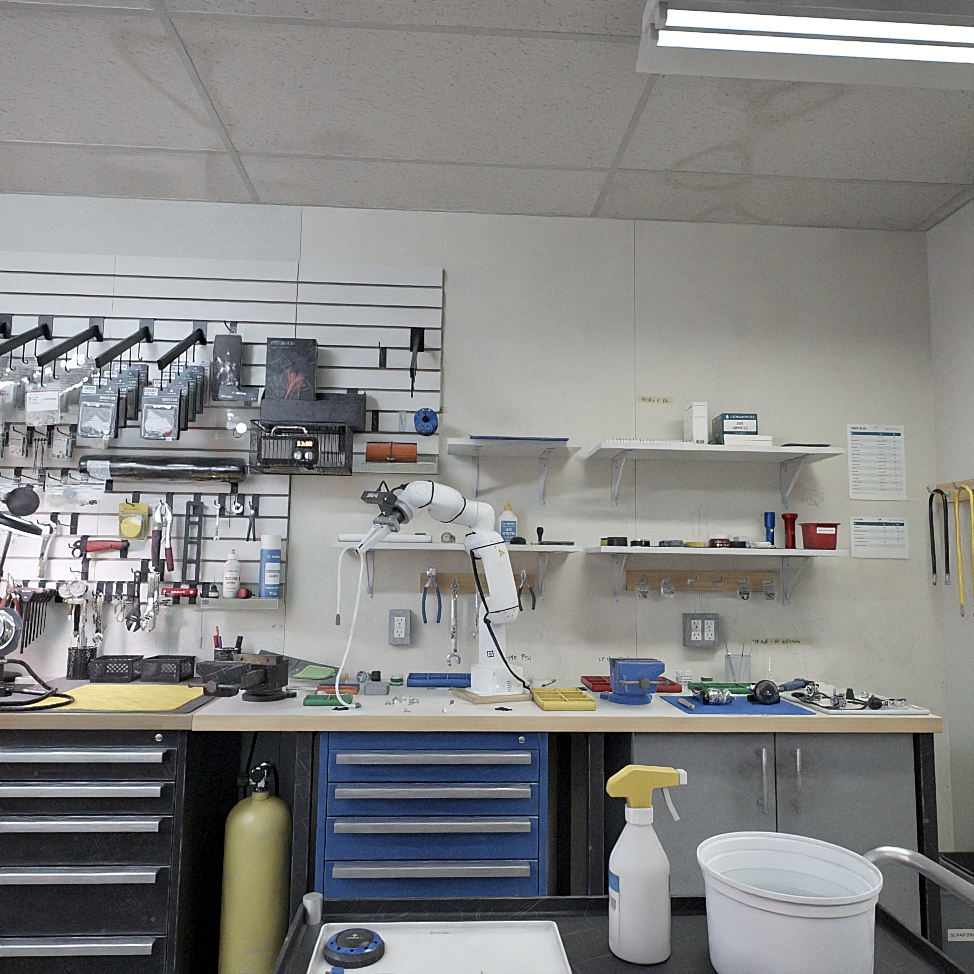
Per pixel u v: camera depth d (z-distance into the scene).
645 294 2.795
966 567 2.626
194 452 2.621
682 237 2.825
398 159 2.426
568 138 2.297
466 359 2.730
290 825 2.132
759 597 2.707
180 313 2.666
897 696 2.701
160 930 1.914
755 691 2.197
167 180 2.586
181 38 1.885
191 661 2.530
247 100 2.133
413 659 2.614
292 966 0.865
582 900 1.008
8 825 1.886
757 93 2.067
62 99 2.141
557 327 2.762
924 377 2.827
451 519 2.243
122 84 2.070
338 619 2.021
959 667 2.651
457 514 2.238
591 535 2.693
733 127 2.227
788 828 2.037
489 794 1.962
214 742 2.207
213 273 2.687
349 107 2.158
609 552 2.498
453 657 2.622
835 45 1.765
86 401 2.298
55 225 2.690
